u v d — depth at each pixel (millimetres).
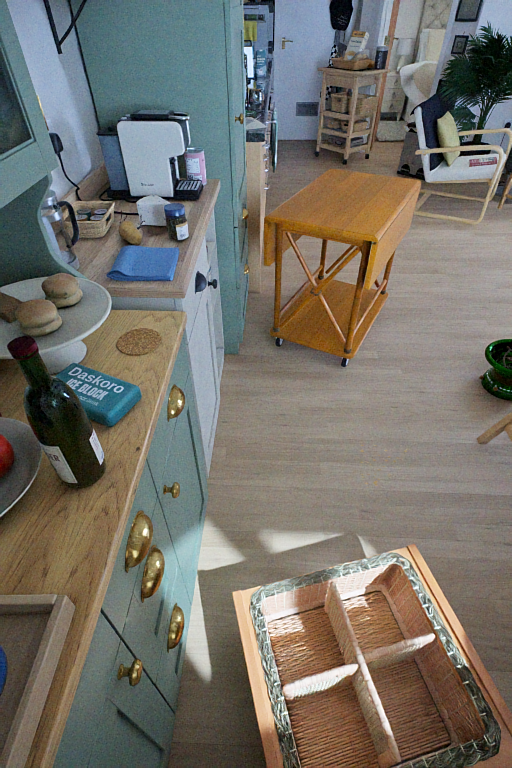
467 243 3254
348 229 1642
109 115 1509
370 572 1243
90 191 1427
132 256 1071
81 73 1422
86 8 1320
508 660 1203
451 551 1434
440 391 2022
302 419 1889
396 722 1087
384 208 1804
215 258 1792
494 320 2469
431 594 1143
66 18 1322
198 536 1320
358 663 1037
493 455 1736
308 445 1777
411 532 1484
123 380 803
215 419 1725
